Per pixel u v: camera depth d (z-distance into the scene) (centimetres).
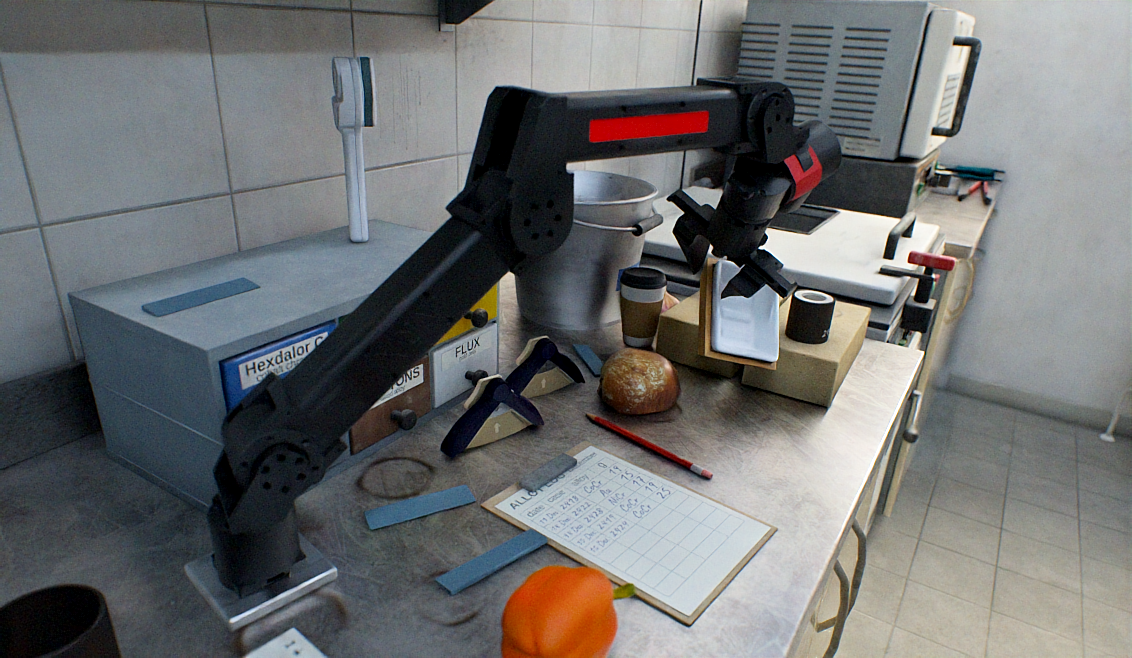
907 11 166.3
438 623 55.3
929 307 123.0
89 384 75.0
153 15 72.4
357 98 76.3
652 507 69.6
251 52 82.2
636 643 54.6
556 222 56.4
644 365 86.0
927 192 208.7
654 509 69.3
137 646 51.8
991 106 262.3
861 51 173.7
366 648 52.8
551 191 55.1
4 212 65.9
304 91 89.3
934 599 187.7
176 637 52.8
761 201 70.2
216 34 78.3
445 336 81.1
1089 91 246.6
